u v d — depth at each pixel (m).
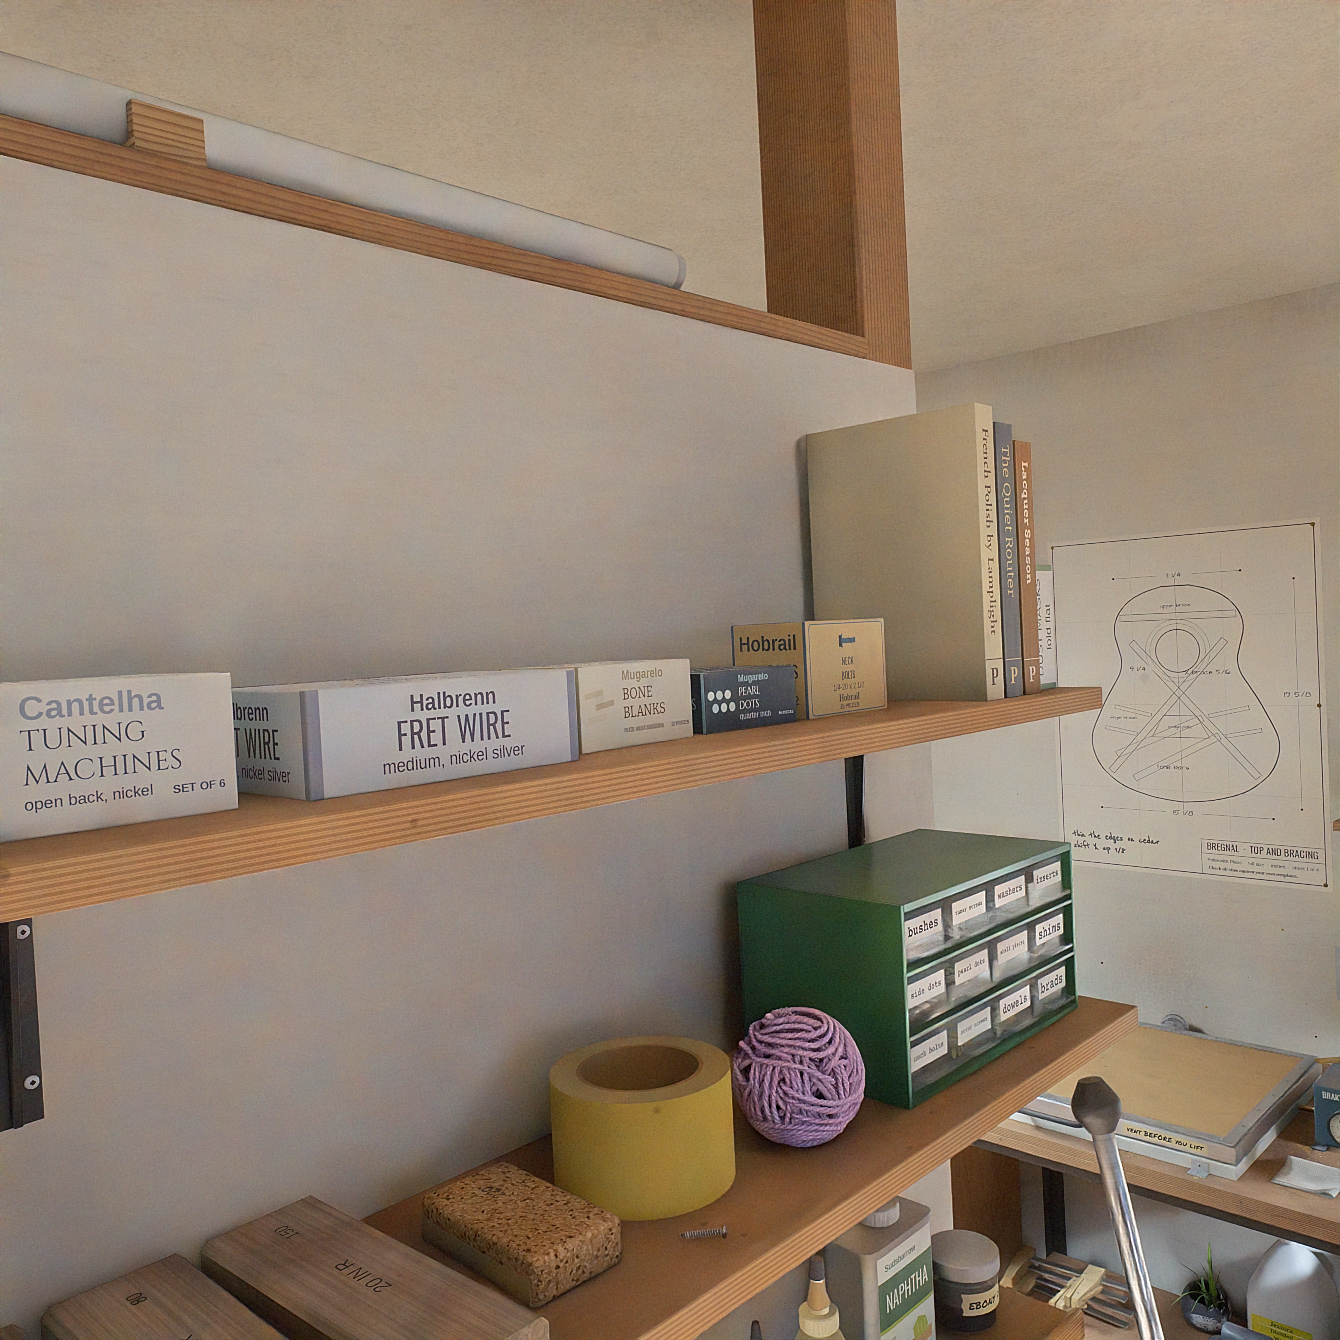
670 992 0.912
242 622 0.664
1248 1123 2.100
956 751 3.096
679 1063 0.775
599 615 0.864
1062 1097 2.250
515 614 0.807
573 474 0.848
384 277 0.736
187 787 0.492
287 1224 0.643
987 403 2.980
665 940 0.909
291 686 0.579
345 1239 0.624
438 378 0.764
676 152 1.591
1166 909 2.737
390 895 0.731
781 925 0.897
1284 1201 1.942
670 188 1.719
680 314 0.930
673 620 0.922
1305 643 2.499
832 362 1.082
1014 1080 0.870
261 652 0.672
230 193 0.657
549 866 0.825
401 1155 0.734
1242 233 2.068
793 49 1.158
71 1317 0.564
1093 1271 2.687
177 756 0.489
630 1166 0.690
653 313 0.911
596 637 0.861
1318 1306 2.356
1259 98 1.518
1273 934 2.578
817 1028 0.779
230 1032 0.655
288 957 0.681
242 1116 0.659
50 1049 0.588
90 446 0.606
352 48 1.273
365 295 0.726
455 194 0.801
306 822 0.474
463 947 0.770
